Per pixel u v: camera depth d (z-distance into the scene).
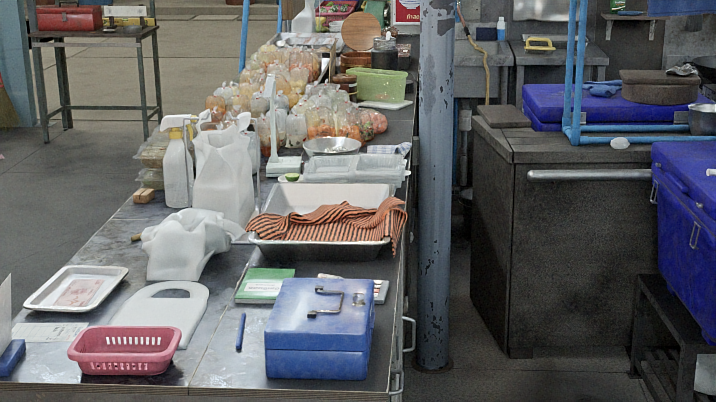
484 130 3.854
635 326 3.614
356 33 4.262
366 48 4.261
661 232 3.395
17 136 7.226
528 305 3.721
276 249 2.259
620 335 3.760
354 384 1.722
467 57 4.978
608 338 3.764
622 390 3.572
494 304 3.887
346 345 1.710
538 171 3.478
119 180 6.139
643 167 3.549
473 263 4.199
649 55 5.539
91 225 5.339
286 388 1.710
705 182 2.941
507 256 3.664
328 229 2.463
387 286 2.104
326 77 4.398
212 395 1.721
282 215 2.571
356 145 3.022
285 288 1.893
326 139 3.067
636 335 3.609
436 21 3.310
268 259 2.283
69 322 1.974
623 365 3.755
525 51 5.112
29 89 7.447
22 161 6.577
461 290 4.452
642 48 5.530
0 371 1.755
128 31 6.735
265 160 3.103
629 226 3.620
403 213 2.463
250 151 2.953
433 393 3.564
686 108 3.788
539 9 5.416
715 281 2.873
